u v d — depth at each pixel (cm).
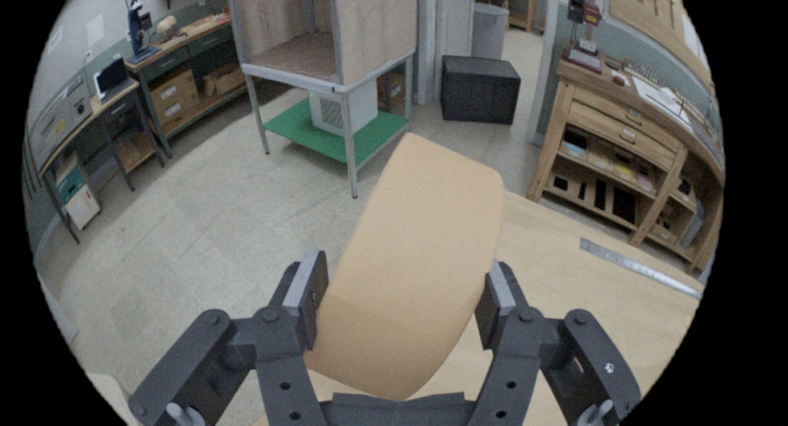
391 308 10.2
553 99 197.1
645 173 132.1
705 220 97.7
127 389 79.0
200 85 289.1
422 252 10.6
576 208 172.5
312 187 198.7
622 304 37.7
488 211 11.7
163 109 226.3
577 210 171.2
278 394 5.3
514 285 10.1
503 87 225.9
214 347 7.0
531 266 47.9
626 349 30.3
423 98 267.3
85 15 132.2
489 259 10.6
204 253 159.0
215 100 255.5
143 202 191.0
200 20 237.9
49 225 148.8
